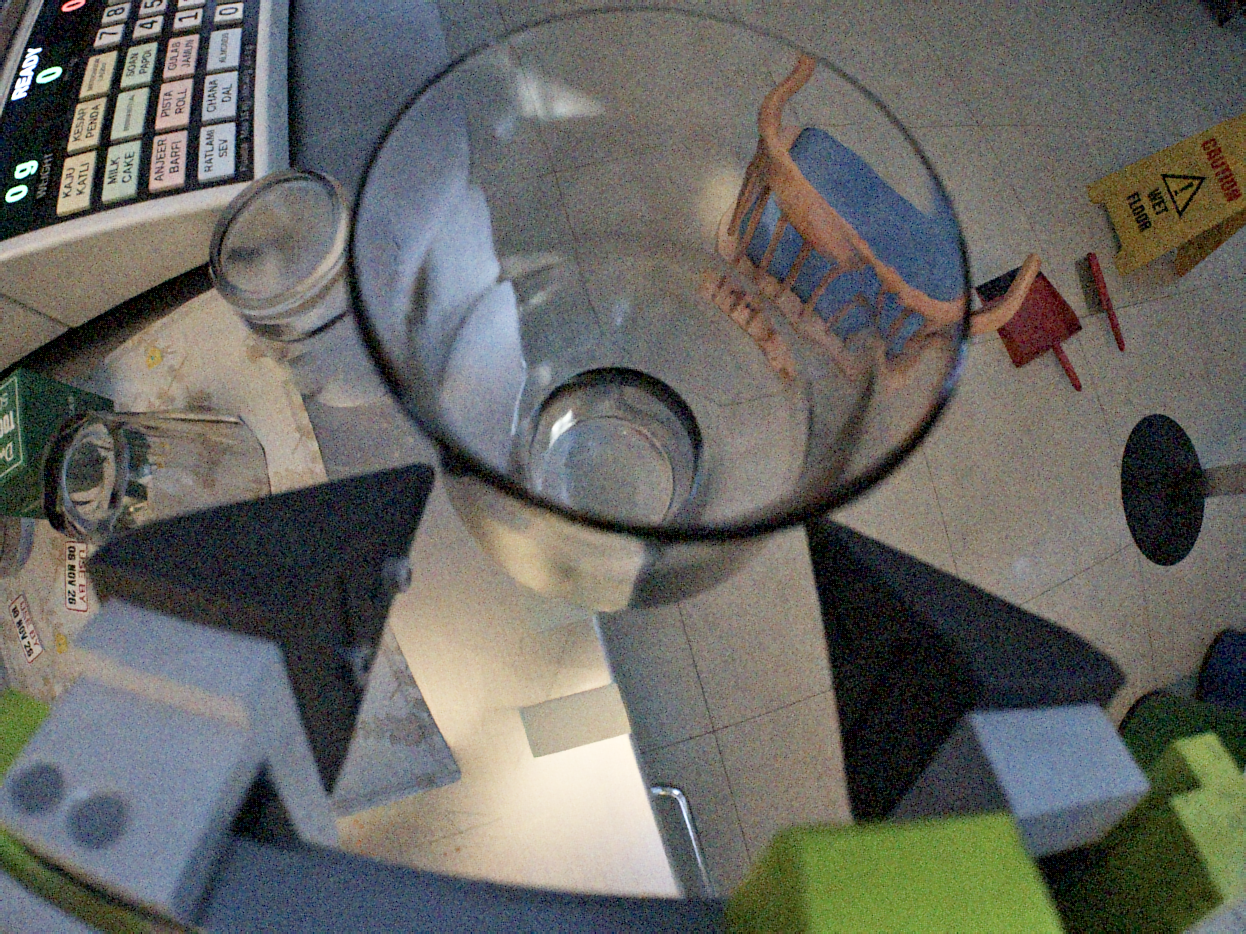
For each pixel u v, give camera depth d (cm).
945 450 118.6
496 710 24.8
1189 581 118.0
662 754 108.7
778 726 110.2
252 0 23.9
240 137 22.5
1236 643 106.8
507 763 24.5
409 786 24.0
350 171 27.7
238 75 22.8
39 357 25.7
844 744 8.1
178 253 23.6
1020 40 138.7
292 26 29.1
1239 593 118.5
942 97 131.8
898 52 133.2
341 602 6.9
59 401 20.9
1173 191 104.6
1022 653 5.9
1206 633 116.4
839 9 134.4
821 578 10.2
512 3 129.5
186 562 5.3
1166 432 121.6
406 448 26.1
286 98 26.4
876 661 7.7
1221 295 131.1
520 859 23.9
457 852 23.8
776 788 108.5
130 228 20.2
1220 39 158.3
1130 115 138.5
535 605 25.4
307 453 25.7
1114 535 118.4
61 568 24.2
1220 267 132.8
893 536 115.8
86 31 19.4
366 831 23.7
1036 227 127.9
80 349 25.9
